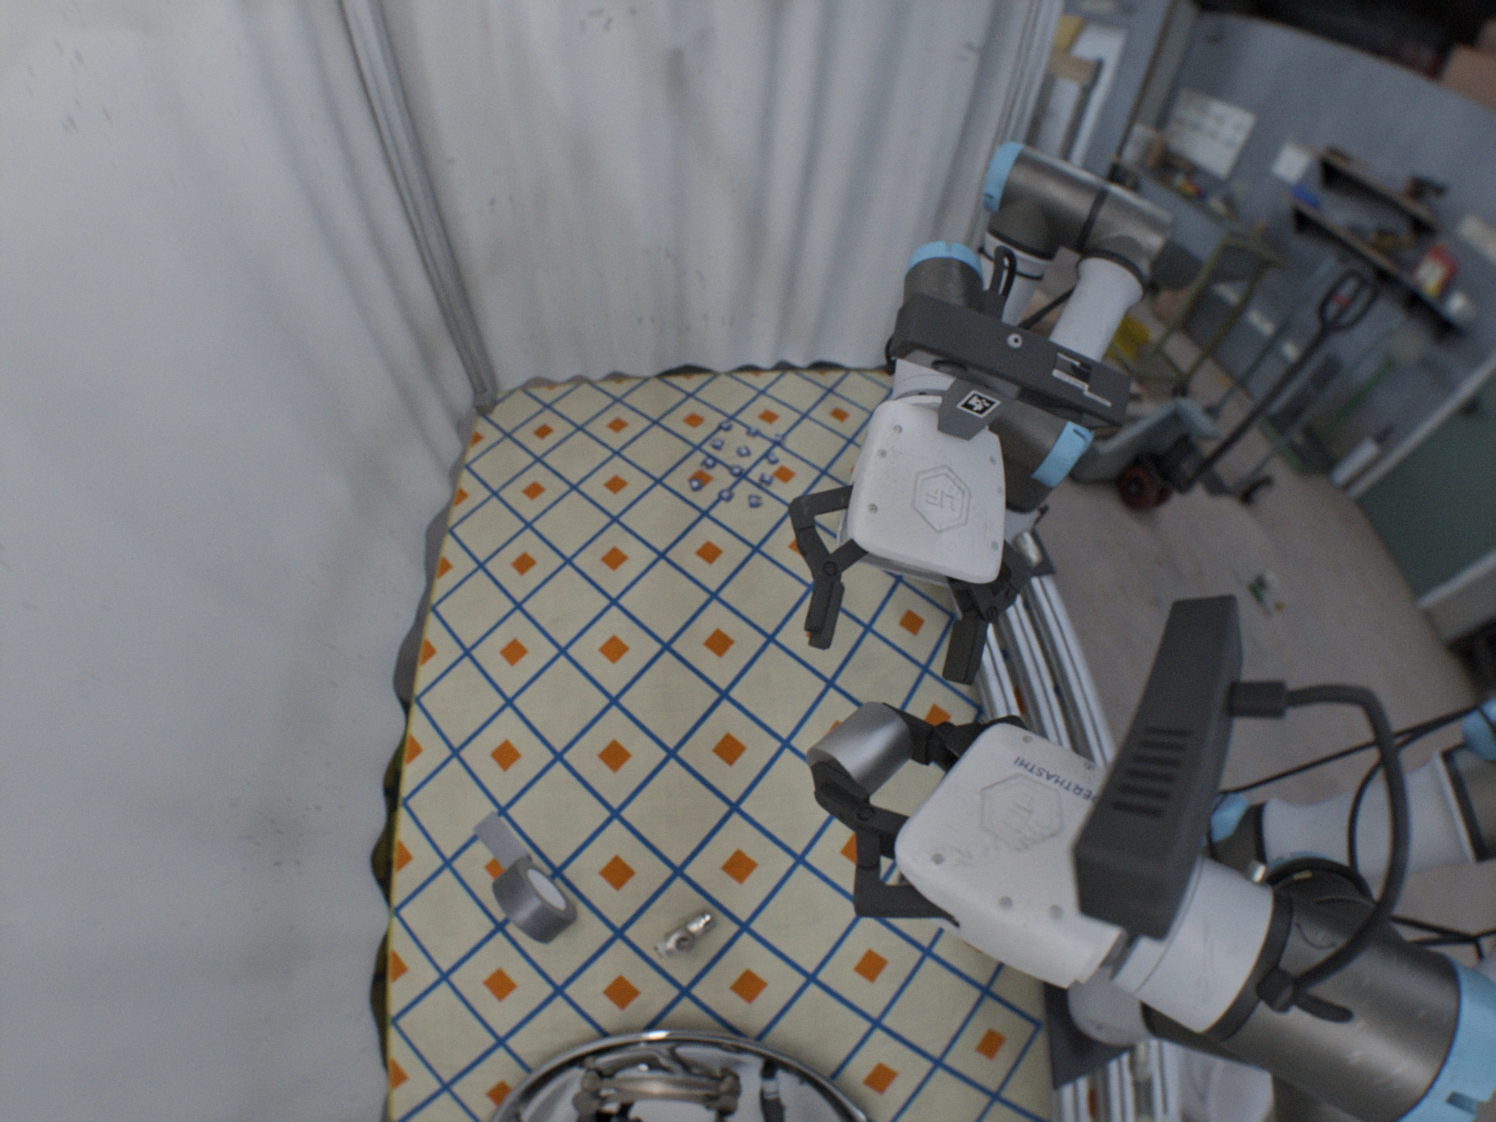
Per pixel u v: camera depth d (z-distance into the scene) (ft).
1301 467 4.923
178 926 0.505
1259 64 3.757
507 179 1.763
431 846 1.346
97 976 0.306
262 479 1.057
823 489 2.166
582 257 2.077
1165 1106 0.480
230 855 0.754
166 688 0.685
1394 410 3.423
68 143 0.353
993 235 1.140
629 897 1.267
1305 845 0.399
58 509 0.460
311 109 1.015
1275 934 0.182
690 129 1.643
